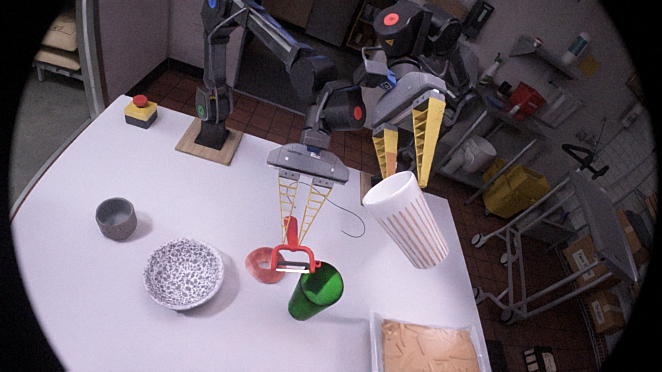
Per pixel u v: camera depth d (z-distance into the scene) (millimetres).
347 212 881
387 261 815
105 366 424
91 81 1429
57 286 465
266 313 601
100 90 1470
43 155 1338
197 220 679
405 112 458
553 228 2458
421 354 614
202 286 581
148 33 1742
